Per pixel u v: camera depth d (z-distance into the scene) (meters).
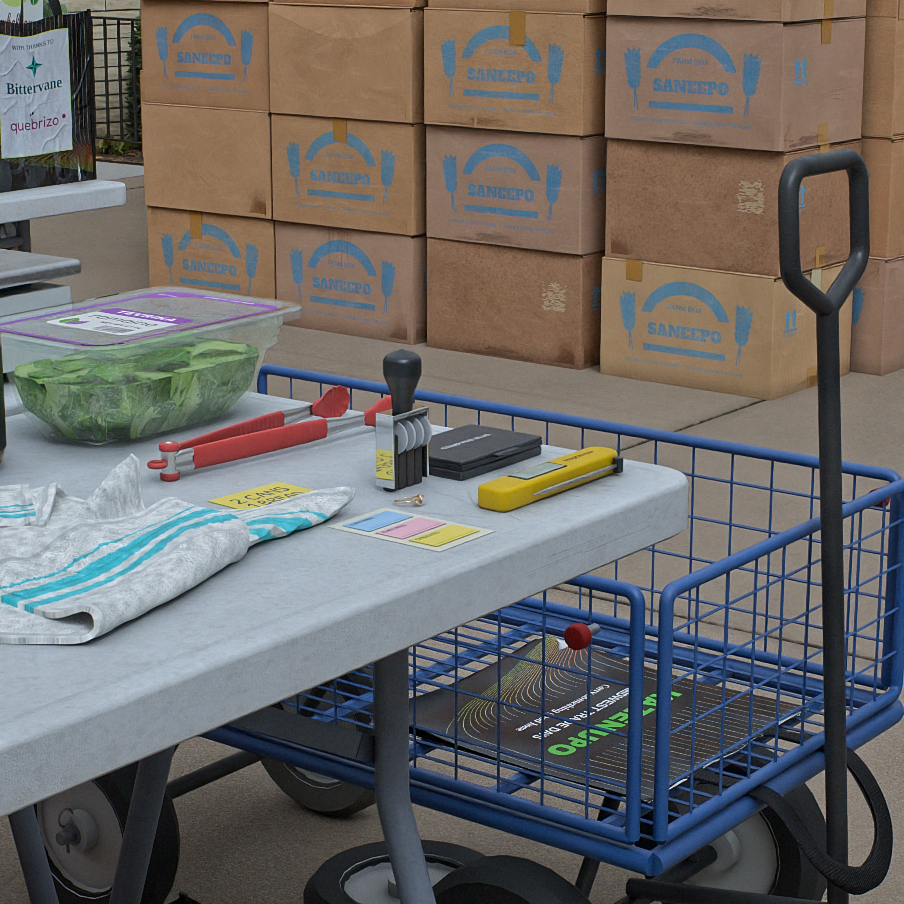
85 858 2.582
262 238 6.292
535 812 2.088
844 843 2.191
